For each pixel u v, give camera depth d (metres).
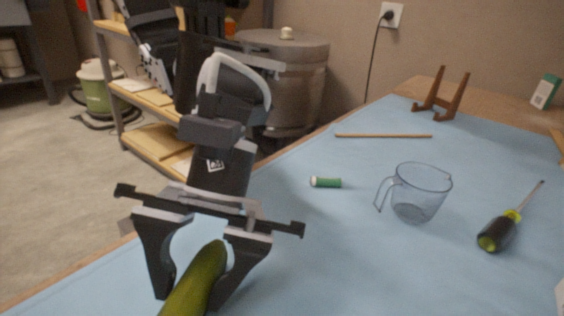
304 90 1.096
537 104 0.894
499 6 0.939
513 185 0.507
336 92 1.420
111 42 2.700
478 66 1.030
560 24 0.869
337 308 0.289
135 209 0.247
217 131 0.190
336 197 0.441
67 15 3.108
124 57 2.646
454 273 0.336
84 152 2.051
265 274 0.316
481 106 0.863
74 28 3.115
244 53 0.266
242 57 0.263
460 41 1.037
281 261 0.333
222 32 0.619
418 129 0.683
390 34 1.173
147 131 2.065
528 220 0.428
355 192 0.455
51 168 1.866
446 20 1.041
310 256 0.342
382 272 0.330
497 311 0.299
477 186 0.495
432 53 1.105
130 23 0.415
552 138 0.686
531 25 0.909
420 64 1.144
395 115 0.742
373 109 0.774
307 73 1.063
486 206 0.449
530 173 0.546
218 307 0.255
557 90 0.924
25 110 2.550
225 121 0.209
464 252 0.365
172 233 0.266
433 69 1.122
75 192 1.687
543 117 0.821
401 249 0.362
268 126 1.150
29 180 1.749
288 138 1.334
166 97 1.667
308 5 1.350
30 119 2.414
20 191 1.661
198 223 0.374
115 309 0.273
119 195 0.265
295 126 1.163
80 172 1.852
